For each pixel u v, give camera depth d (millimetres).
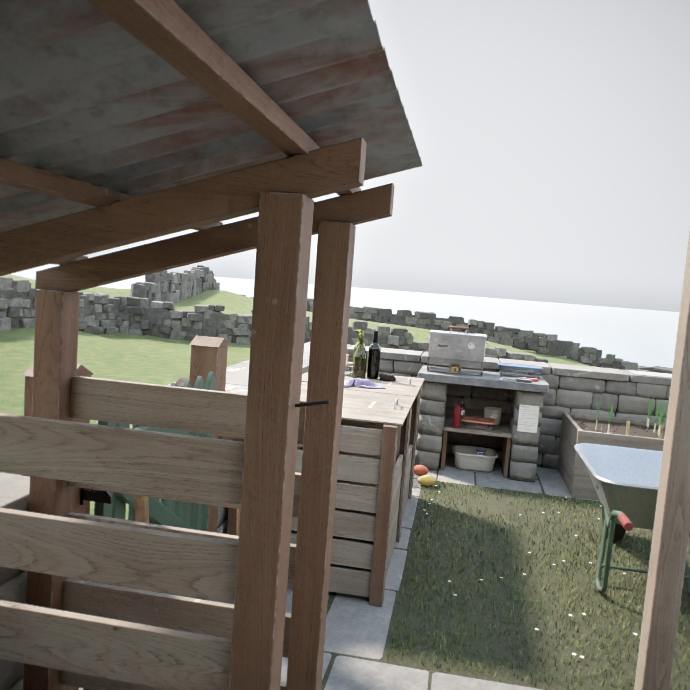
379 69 824
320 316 1421
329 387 1430
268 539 1044
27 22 558
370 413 3076
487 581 3291
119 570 1120
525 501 4634
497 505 4498
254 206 1019
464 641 2707
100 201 1028
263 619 1056
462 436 5715
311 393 1438
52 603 1591
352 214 1405
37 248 1086
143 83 716
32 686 1614
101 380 1571
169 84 768
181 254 1477
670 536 1854
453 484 4913
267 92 840
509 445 5161
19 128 804
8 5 543
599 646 2749
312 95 900
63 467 1123
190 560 1097
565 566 3551
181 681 1117
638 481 3729
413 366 5739
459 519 4117
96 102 737
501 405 5636
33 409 1556
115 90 721
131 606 1603
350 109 978
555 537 3975
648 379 5411
